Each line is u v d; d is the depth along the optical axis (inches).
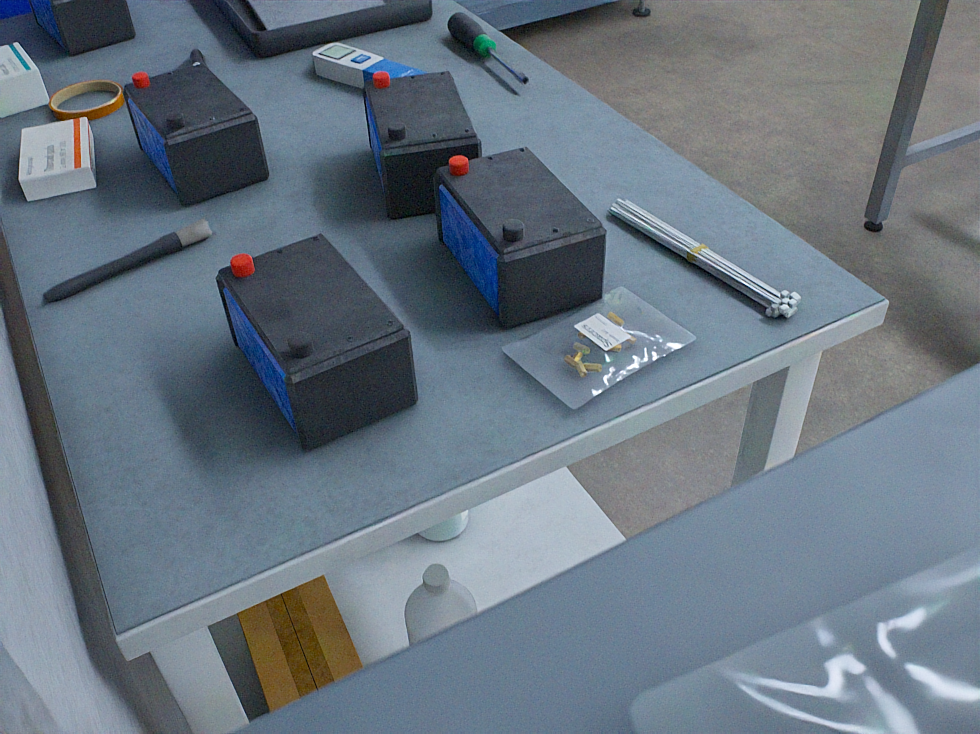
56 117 42.66
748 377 29.34
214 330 30.81
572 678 4.81
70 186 37.57
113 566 23.82
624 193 36.22
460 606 42.49
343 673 43.96
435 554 53.76
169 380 29.05
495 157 32.50
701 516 5.57
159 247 33.67
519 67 44.99
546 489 57.10
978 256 83.93
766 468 36.17
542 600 5.17
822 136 101.03
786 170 95.97
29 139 39.27
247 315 26.57
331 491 25.47
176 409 28.07
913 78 76.95
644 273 32.34
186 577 23.50
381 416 27.20
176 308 31.77
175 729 36.19
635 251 33.33
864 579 5.20
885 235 86.81
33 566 20.40
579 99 42.27
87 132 39.65
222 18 51.07
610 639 4.98
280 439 27.00
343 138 40.28
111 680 25.04
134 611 22.79
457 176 31.63
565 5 117.87
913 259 83.88
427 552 53.89
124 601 23.02
